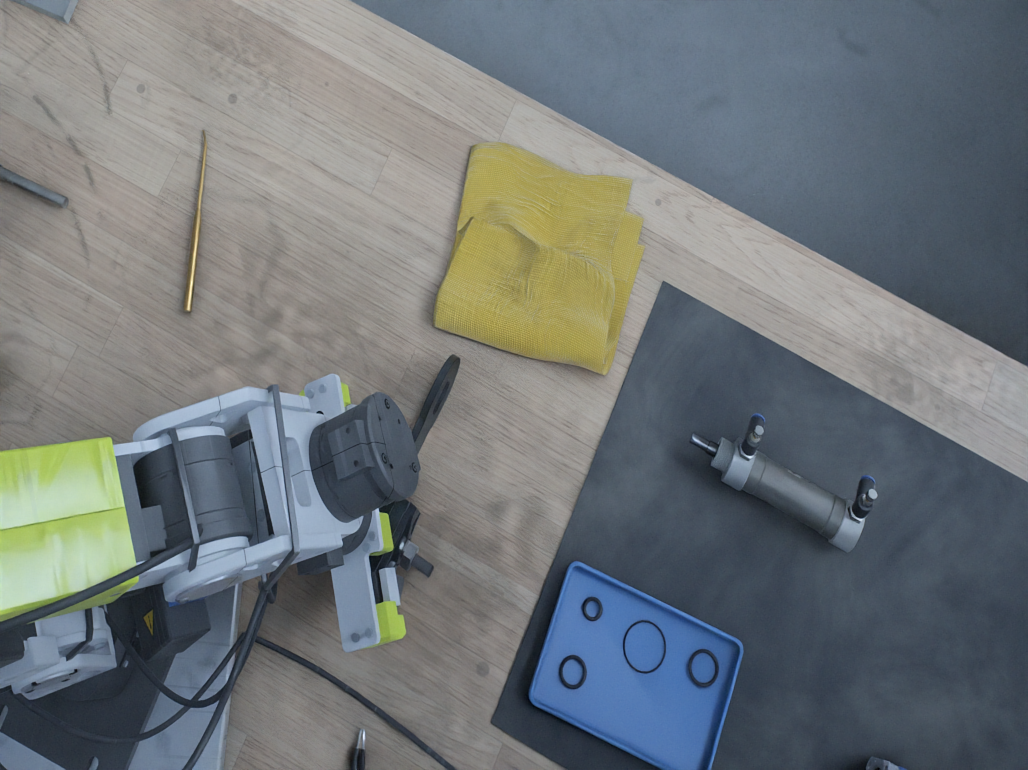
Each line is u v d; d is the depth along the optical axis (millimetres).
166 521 535
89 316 856
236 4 914
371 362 850
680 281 865
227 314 857
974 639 804
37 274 863
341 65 903
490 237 853
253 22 911
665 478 829
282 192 879
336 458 582
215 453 552
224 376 847
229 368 848
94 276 863
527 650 802
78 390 844
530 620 809
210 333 854
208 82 899
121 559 508
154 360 849
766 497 796
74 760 763
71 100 895
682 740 785
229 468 558
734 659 796
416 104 896
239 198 878
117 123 891
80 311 857
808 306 861
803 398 842
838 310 860
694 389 843
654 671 795
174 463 540
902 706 794
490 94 898
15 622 454
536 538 821
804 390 844
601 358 820
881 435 836
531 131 891
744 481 793
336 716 793
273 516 561
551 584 812
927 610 809
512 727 790
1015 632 806
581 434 838
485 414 841
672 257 869
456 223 874
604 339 825
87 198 877
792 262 869
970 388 848
